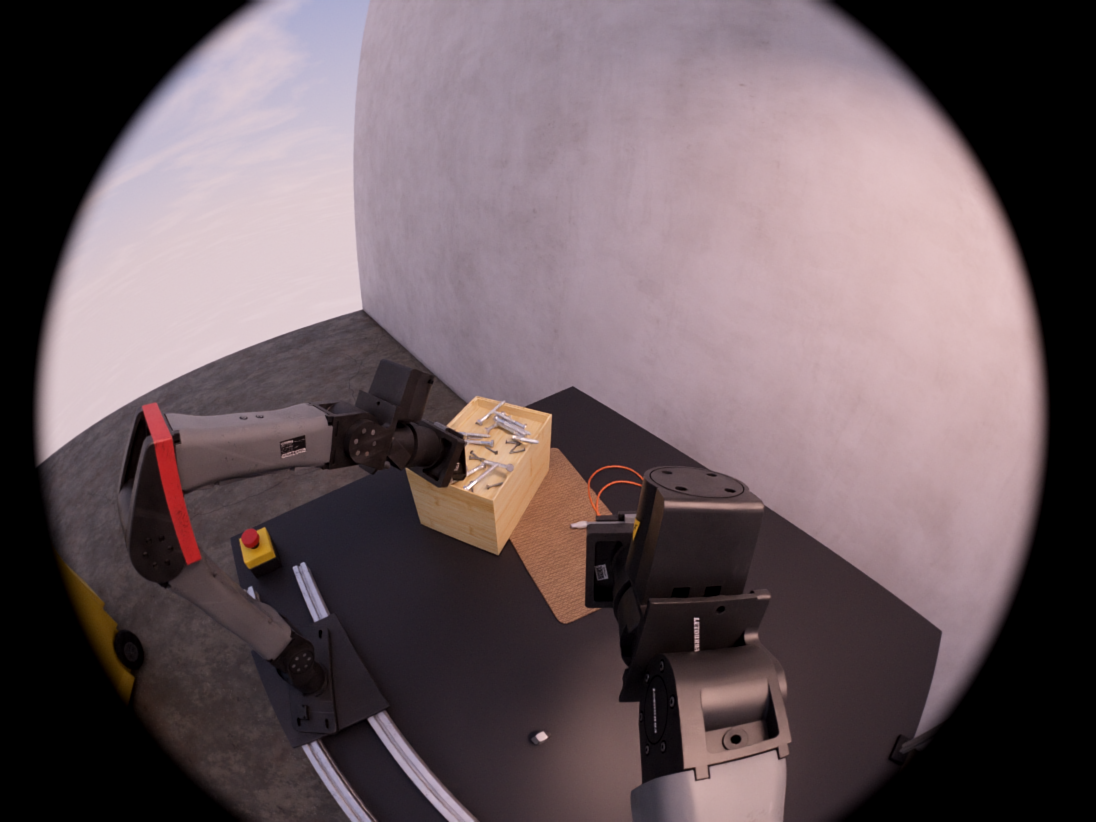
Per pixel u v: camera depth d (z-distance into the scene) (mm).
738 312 930
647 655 164
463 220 1785
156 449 162
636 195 1027
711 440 1143
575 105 1020
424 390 456
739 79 597
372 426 383
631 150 962
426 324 2549
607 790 334
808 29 342
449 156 1680
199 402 2276
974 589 412
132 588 906
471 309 2010
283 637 317
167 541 174
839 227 612
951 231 359
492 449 733
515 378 1901
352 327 3427
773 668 122
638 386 1314
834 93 426
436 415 2316
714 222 877
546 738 393
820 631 514
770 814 57
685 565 171
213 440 224
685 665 133
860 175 502
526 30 963
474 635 550
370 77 2121
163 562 169
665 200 961
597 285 1294
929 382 538
